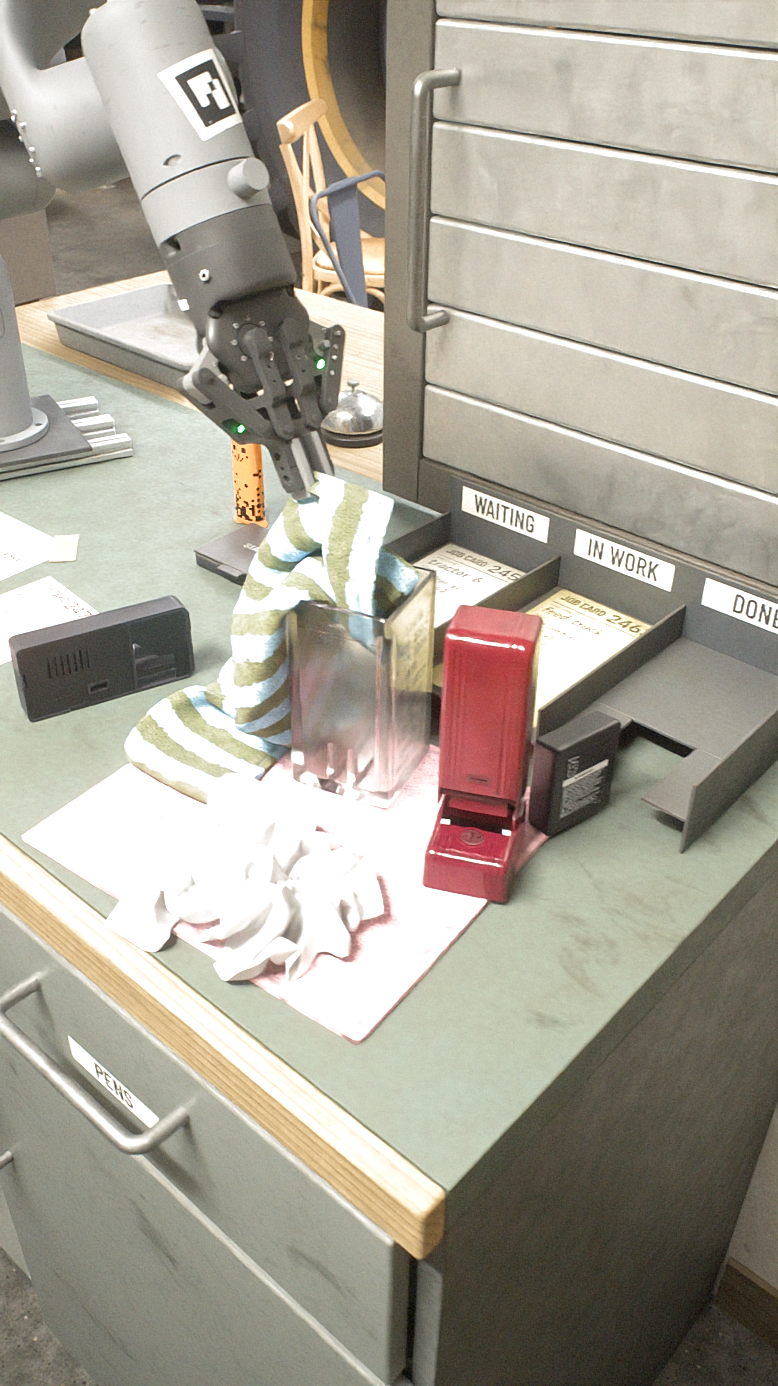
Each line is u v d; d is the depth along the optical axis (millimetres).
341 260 3122
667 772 864
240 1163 704
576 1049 656
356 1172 600
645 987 703
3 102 1087
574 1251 833
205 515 1201
